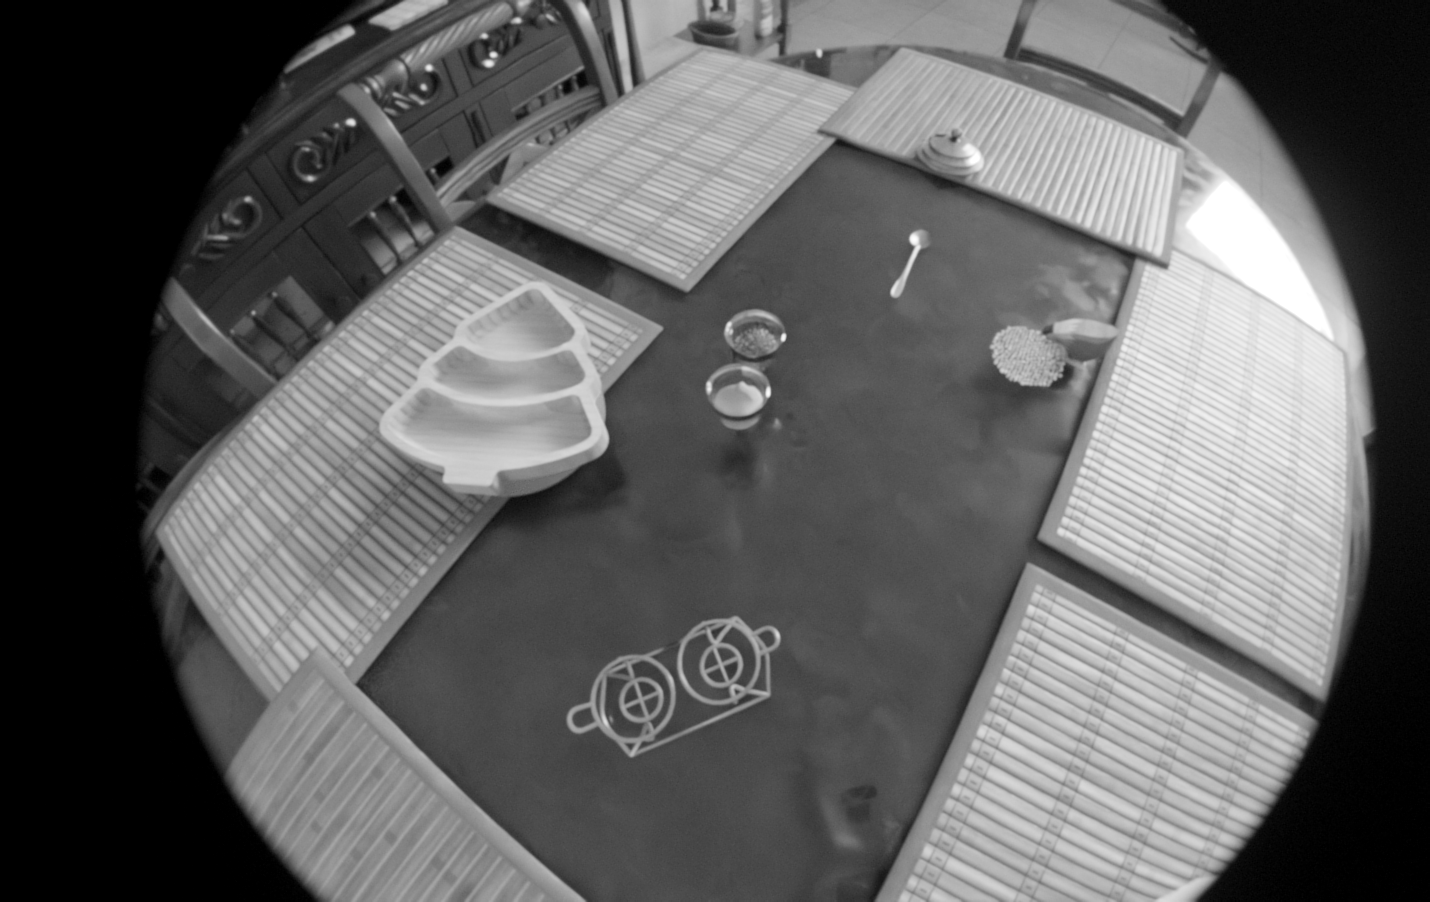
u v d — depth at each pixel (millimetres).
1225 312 528
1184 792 328
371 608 386
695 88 701
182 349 786
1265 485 435
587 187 602
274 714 344
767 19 1829
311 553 404
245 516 417
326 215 916
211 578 391
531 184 606
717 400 413
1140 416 466
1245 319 525
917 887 310
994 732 352
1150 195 614
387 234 1049
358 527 415
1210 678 363
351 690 355
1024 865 313
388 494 428
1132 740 346
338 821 317
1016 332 484
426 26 843
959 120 673
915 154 634
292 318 963
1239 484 435
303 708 348
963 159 606
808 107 679
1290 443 455
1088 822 323
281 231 856
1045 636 380
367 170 937
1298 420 467
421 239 1177
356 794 327
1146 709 355
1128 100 941
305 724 343
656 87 703
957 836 323
